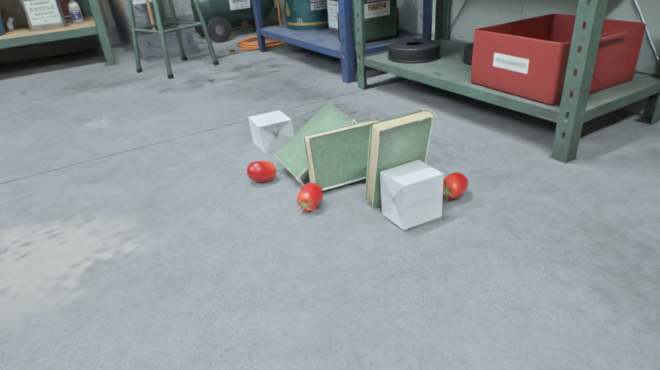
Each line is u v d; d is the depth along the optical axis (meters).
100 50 2.841
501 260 0.791
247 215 0.980
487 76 1.247
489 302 0.704
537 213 0.912
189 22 2.222
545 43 1.065
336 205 0.992
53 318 0.737
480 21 1.714
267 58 2.318
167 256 0.867
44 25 2.356
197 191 1.093
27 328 0.721
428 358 0.619
